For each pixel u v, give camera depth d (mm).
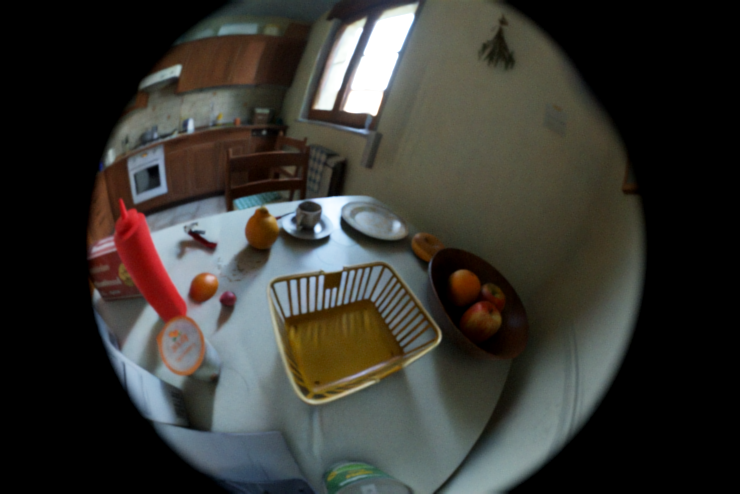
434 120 580
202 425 54
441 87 492
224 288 219
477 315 246
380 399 170
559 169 281
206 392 94
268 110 1411
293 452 85
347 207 509
